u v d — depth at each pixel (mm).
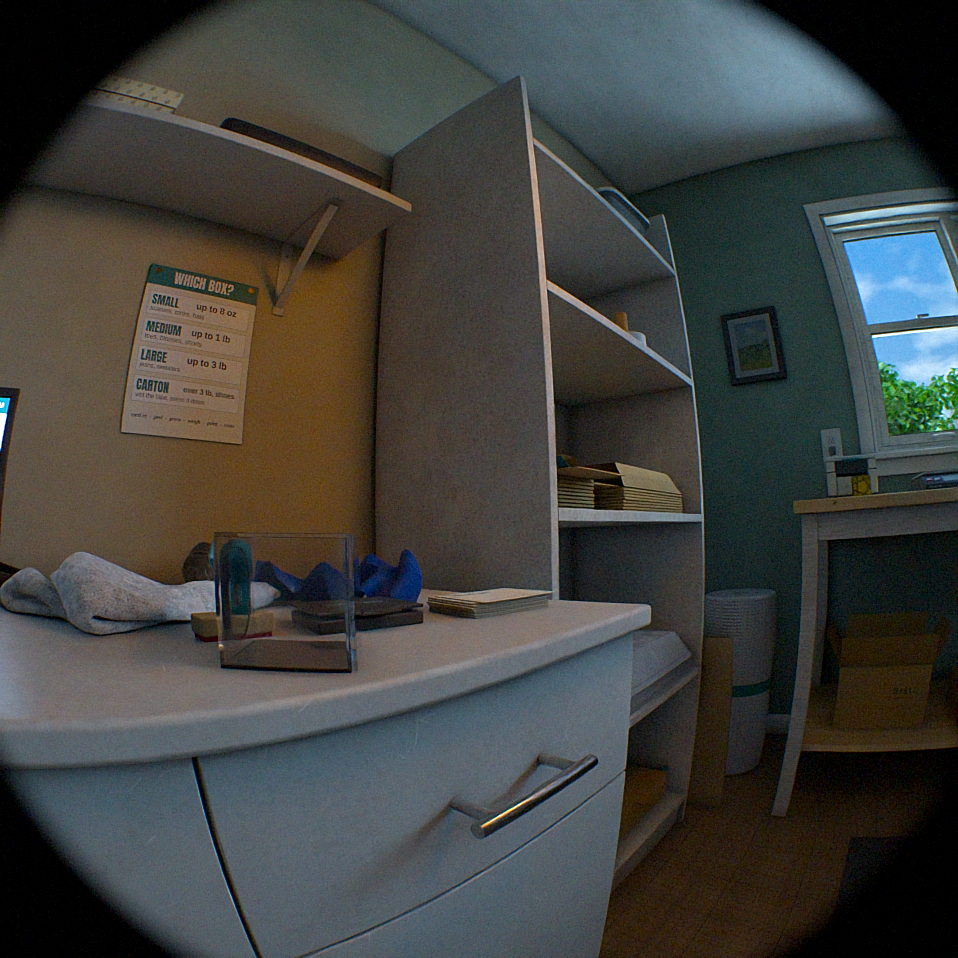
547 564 665
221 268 716
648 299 1270
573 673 397
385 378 930
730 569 1768
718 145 1607
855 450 1443
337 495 883
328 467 873
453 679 279
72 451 531
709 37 1005
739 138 1526
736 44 1000
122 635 281
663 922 672
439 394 825
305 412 843
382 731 254
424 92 1107
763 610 1336
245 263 751
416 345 874
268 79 741
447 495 798
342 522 887
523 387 708
